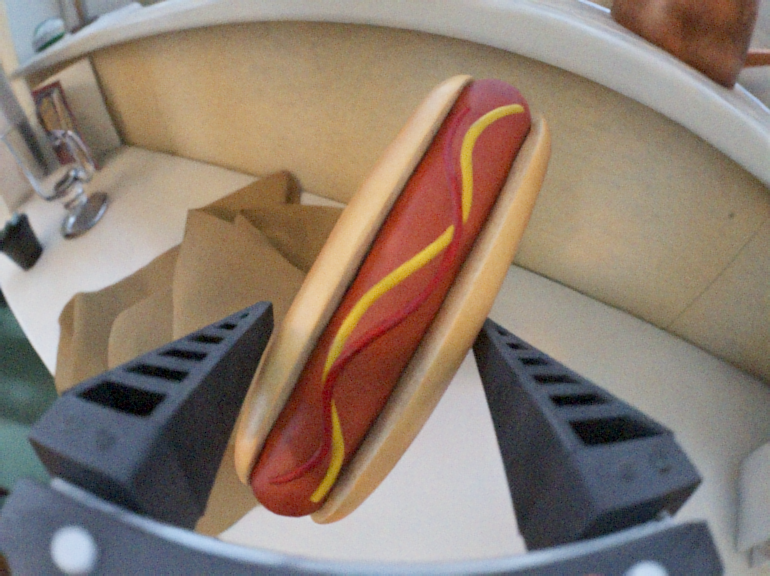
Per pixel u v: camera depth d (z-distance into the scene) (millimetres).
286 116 253
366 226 86
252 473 90
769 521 91
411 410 86
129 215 295
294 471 84
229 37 206
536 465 55
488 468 184
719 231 156
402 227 87
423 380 85
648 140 148
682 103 99
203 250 225
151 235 279
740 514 131
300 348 86
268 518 165
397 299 86
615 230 203
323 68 207
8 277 250
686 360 219
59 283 247
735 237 150
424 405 87
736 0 60
